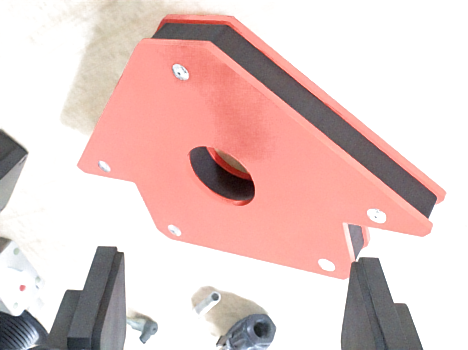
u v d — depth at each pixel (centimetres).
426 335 28.6
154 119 24.5
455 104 20.0
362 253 26.9
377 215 22.0
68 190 35.4
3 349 50.9
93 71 27.4
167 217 28.7
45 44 27.7
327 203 23.0
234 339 33.9
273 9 20.8
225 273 33.3
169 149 25.3
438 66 19.4
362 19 19.5
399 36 19.3
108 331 16.3
